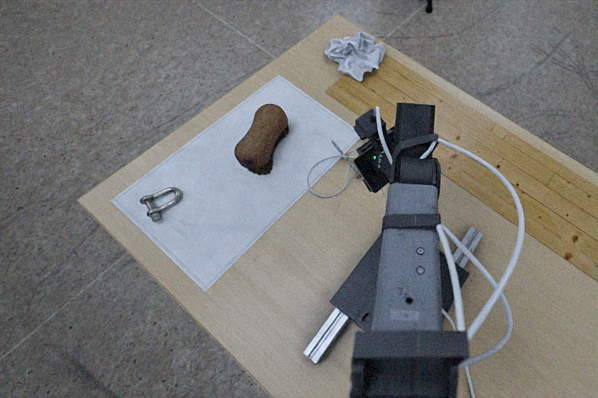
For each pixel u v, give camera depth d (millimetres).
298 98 861
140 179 716
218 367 1173
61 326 1184
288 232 694
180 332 1211
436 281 311
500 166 822
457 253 679
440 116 878
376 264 647
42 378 1111
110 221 669
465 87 1923
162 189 711
